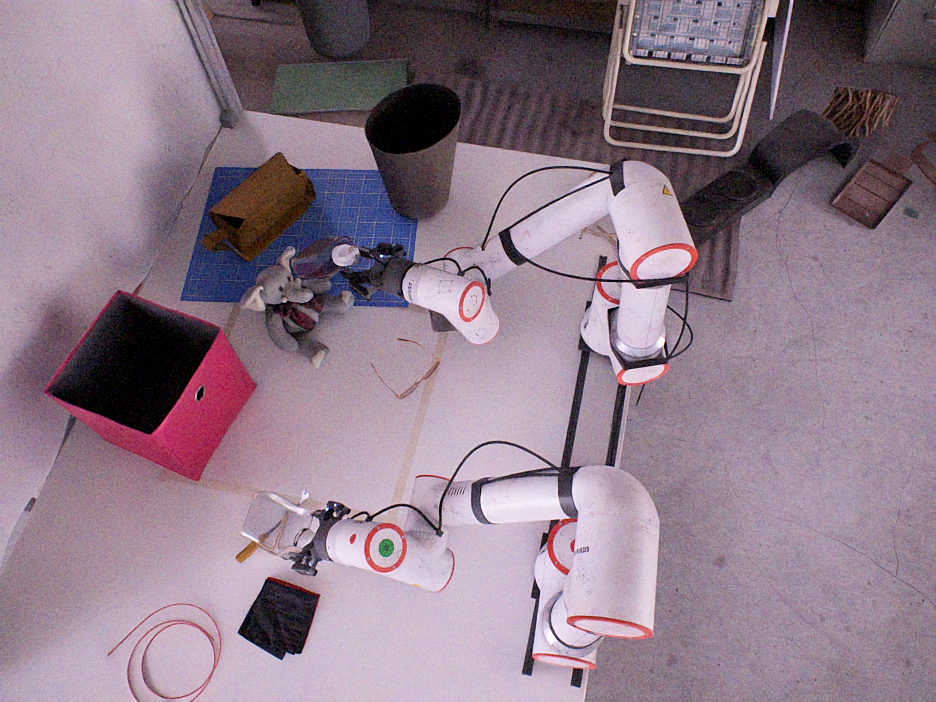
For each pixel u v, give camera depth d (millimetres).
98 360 1760
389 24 3857
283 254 1888
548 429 1853
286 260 1964
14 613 1698
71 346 1853
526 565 1706
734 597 2532
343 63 3709
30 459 1774
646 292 1445
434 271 1489
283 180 2031
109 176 1878
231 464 1841
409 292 1500
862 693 2387
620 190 1368
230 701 1600
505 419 1869
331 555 1357
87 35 1715
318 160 2270
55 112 1662
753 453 2757
